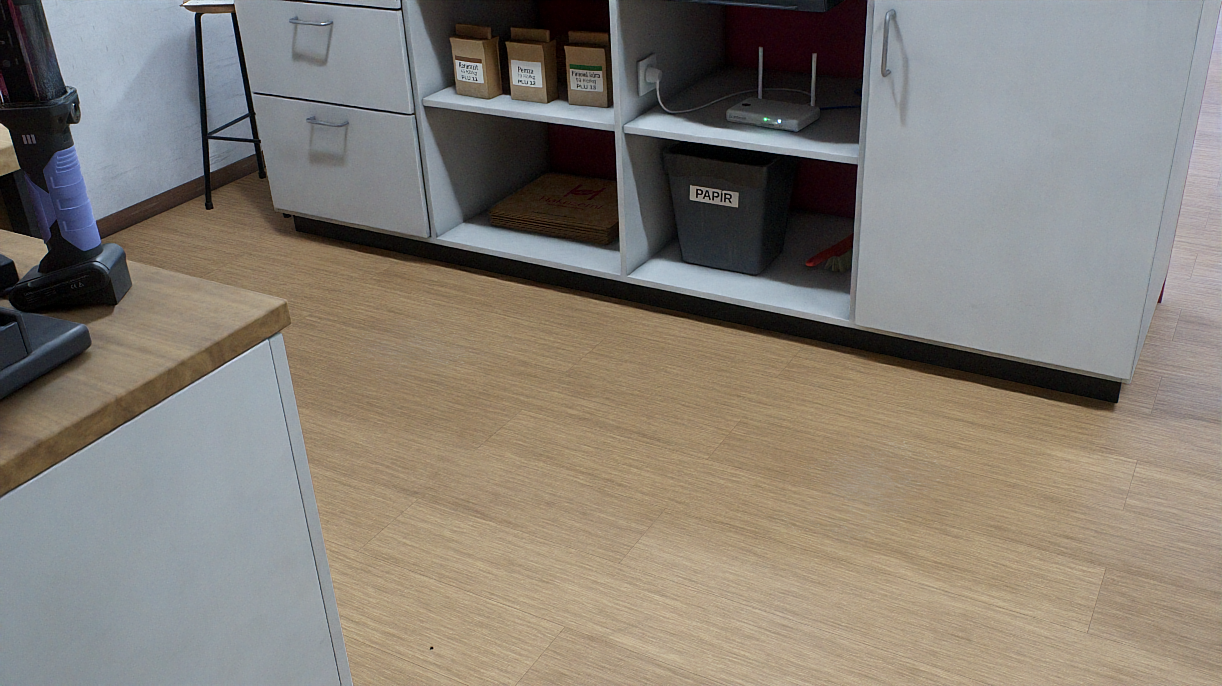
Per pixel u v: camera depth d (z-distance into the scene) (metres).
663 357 2.745
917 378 2.612
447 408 2.578
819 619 1.931
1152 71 2.105
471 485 2.312
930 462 2.320
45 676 0.866
